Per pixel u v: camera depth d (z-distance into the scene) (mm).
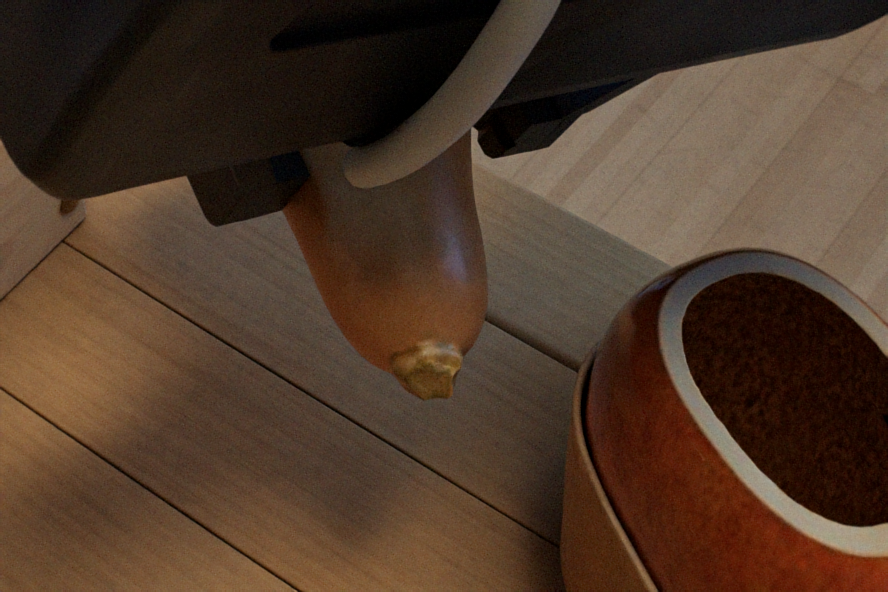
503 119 368
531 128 364
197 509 403
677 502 318
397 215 326
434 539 398
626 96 1740
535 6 244
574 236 453
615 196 1659
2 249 429
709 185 1668
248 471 409
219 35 236
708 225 1637
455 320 327
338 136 291
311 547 397
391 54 270
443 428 417
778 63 1770
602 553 352
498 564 394
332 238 330
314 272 336
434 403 421
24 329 434
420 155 284
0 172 413
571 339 433
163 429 416
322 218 331
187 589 390
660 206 1651
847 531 301
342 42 258
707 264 337
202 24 230
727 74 1760
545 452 412
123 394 422
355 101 280
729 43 338
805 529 301
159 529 399
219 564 394
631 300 343
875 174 1678
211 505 403
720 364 384
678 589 324
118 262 447
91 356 429
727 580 311
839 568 299
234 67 248
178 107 252
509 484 407
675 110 1728
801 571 301
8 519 401
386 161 291
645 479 326
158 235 453
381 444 414
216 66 245
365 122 291
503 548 397
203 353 430
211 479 408
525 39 250
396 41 266
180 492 405
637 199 1656
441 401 421
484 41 255
